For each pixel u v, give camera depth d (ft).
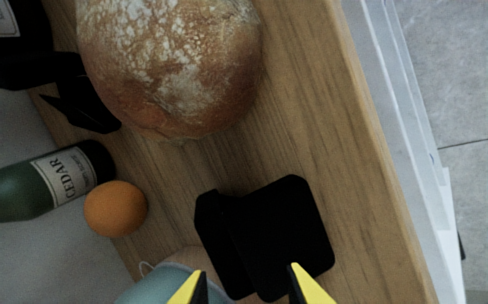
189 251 0.746
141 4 0.333
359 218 0.485
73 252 1.026
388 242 0.473
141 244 0.989
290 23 0.421
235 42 0.369
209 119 0.419
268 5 0.429
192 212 0.746
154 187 0.799
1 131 0.940
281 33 0.434
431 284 0.510
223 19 0.359
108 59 0.360
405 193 1.037
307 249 0.484
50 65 0.574
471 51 1.864
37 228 0.959
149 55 0.344
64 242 1.011
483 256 2.309
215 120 0.428
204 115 0.407
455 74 1.955
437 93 2.052
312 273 0.492
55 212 1.010
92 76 0.405
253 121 0.526
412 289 0.483
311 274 0.491
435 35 1.932
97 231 0.729
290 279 0.317
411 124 1.434
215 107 0.401
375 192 0.451
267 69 0.470
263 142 0.532
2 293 0.857
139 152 0.772
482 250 2.296
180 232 0.818
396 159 1.008
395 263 0.481
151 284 0.642
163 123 0.444
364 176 0.451
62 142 1.016
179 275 0.655
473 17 1.797
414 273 0.469
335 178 0.480
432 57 1.987
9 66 0.525
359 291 0.546
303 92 0.452
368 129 0.421
